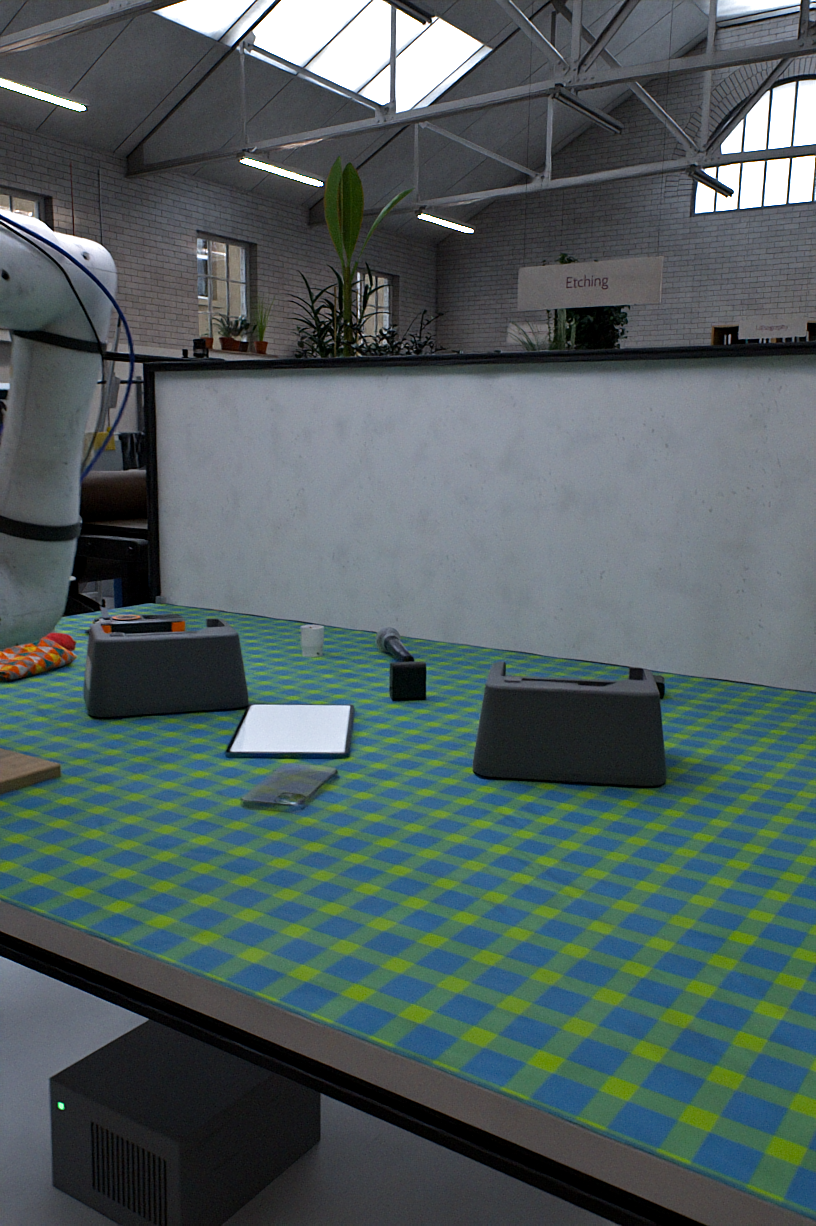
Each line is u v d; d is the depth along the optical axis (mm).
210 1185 1487
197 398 2543
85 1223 1521
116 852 1114
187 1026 897
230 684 1672
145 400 2603
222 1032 882
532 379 2068
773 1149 670
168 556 2666
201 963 886
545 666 2028
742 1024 809
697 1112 704
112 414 14914
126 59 12944
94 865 1081
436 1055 761
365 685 1855
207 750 1468
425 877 1061
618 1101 713
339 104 15450
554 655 2114
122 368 14975
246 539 2521
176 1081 1556
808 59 17002
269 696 1769
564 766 1347
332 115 15632
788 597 1856
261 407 2443
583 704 1341
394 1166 1640
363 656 2093
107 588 8504
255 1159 1563
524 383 2076
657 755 1337
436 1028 795
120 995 940
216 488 2555
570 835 1178
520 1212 1550
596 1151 684
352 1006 823
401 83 15589
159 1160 1450
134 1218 1496
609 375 1981
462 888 1037
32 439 1333
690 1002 838
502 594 2162
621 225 18960
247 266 17009
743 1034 795
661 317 18785
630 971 884
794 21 17051
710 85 14113
